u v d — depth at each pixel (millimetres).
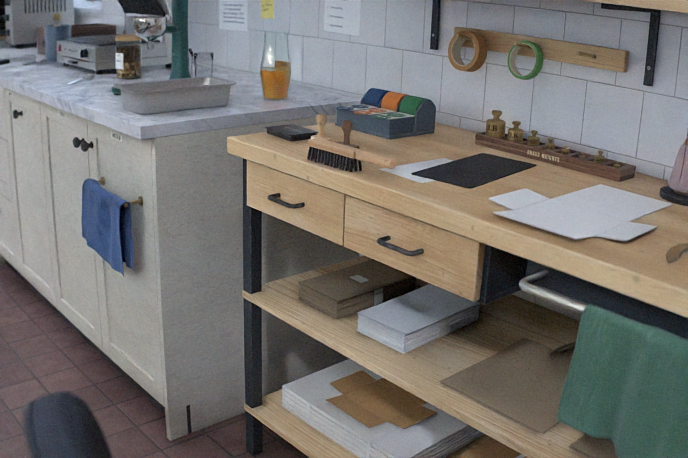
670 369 1033
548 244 1230
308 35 2525
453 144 1901
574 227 1302
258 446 2158
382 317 1776
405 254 1451
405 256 1505
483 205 1413
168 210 2003
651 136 1684
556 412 1479
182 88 2049
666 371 1042
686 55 1579
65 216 2535
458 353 1726
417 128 1973
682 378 1016
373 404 2026
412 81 2216
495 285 1411
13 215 2990
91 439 751
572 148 1854
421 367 1660
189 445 2189
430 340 1779
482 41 1938
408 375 1625
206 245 2115
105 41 2821
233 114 2062
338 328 1827
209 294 2165
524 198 1447
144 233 2062
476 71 2033
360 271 2042
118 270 2096
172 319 2102
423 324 1749
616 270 1141
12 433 2168
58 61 3142
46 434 686
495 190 1515
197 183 2042
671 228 1330
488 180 1577
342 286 1943
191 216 2057
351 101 2332
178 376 2165
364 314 1789
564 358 1692
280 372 2433
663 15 1600
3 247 3196
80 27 3377
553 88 1862
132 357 2313
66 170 2454
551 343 1784
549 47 1821
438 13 2080
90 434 757
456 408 1504
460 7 2030
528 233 1271
